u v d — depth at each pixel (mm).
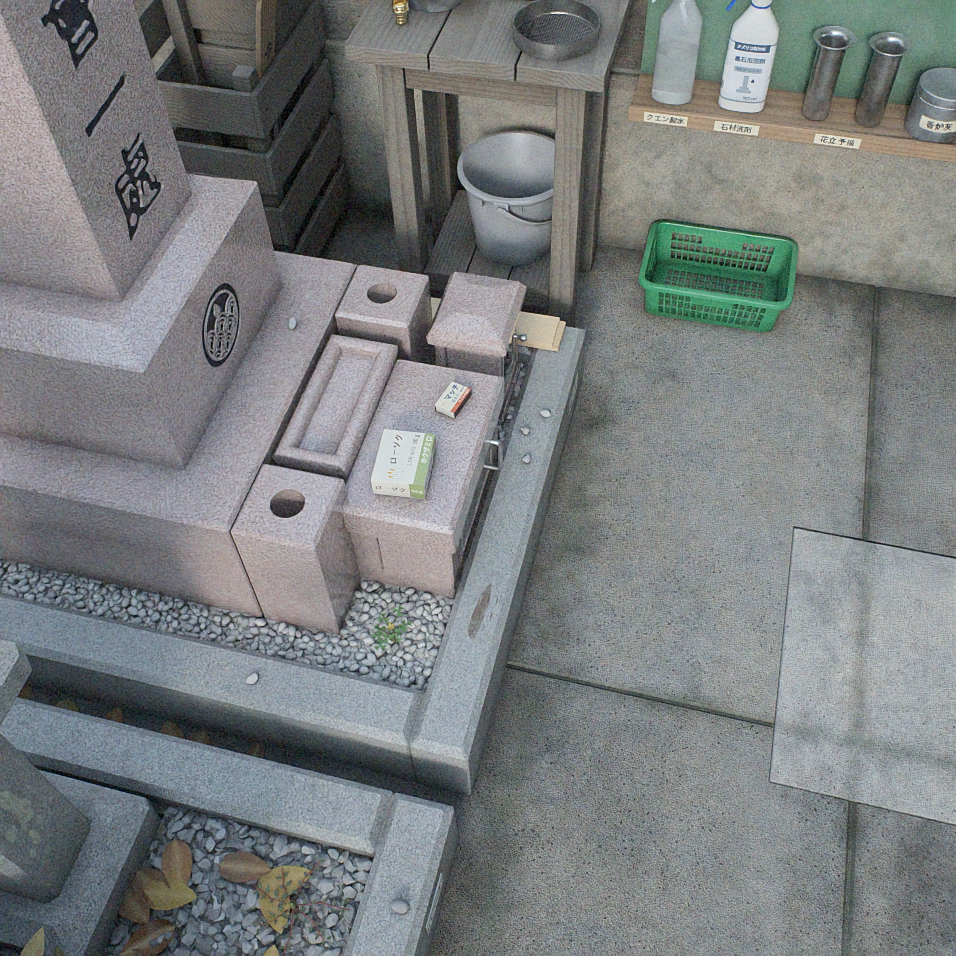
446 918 1519
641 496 1960
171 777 1493
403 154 1914
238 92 1868
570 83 1666
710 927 1501
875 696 1707
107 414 1471
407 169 1940
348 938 1389
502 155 2134
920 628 1778
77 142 1239
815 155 2067
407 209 2018
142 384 1388
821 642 1768
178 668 1596
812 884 1533
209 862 1447
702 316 2210
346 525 1577
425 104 2090
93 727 1542
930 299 2250
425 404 1662
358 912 1384
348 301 1746
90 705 1736
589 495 1964
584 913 1518
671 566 1866
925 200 2084
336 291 1761
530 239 2083
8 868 1227
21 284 1423
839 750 1654
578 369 2018
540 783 1635
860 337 2188
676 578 1851
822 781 1625
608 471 1997
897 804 1600
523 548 1718
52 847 1307
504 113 2174
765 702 1706
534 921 1513
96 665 1609
